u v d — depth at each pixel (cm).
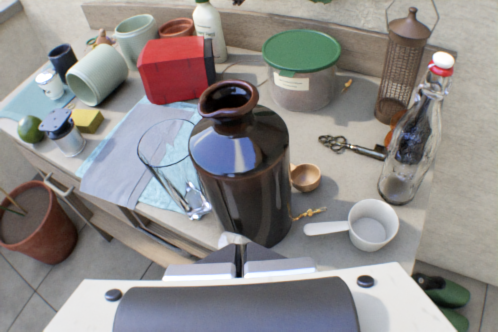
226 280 10.7
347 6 66.0
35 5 121.7
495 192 81.3
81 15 112.4
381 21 64.6
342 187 53.5
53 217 127.9
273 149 34.4
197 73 67.4
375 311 8.4
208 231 50.8
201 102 31.4
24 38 136.7
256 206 38.0
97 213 135.1
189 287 8.2
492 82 60.3
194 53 65.7
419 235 46.1
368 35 64.9
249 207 37.9
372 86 69.7
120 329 6.7
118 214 76.2
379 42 64.8
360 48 68.3
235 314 7.1
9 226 126.0
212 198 38.6
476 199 87.3
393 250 45.2
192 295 7.7
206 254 72.7
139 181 58.2
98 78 69.8
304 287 7.8
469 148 76.2
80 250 147.7
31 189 139.8
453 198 92.3
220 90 34.2
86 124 67.7
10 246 115.2
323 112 65.6
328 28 68.4
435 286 115.8
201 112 30.7
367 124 62.3
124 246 147.6
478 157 76.5
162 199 55.2
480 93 63.9
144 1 92.6
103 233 143.8
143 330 6.8
